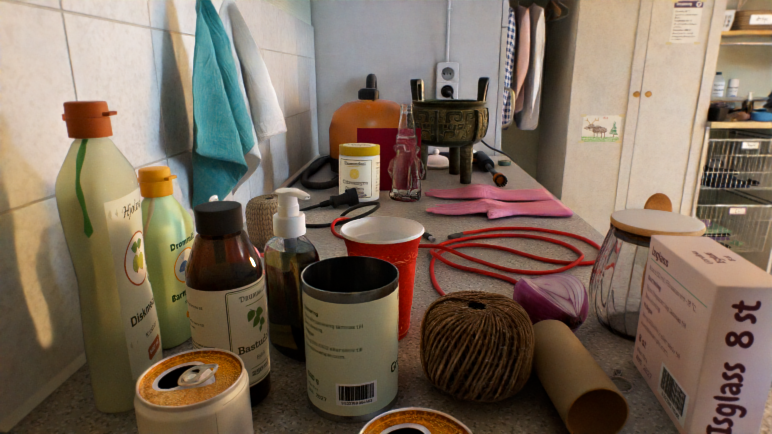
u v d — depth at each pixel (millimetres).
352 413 364
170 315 458
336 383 358
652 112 2746
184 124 649
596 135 2794
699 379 330
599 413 366
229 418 250
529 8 2867
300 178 1251
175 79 623
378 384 365
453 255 708
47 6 402
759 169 3011
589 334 490
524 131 3372
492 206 899
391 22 1503
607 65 2691
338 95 1570
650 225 450
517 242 762
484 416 372
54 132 411
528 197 1000
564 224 853
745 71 3198
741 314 314
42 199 400
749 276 324
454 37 1505
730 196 3280
